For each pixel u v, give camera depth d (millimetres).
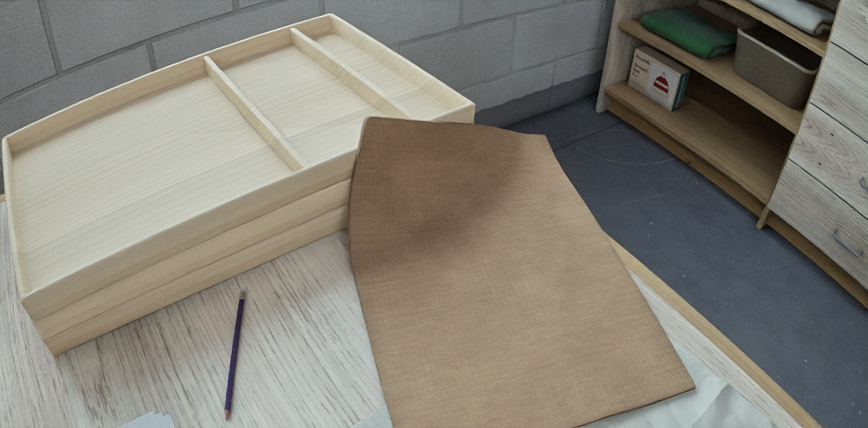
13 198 429
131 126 524
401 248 477
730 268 1493
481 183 527
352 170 469
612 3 1884
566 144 1890
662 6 1891
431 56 1589
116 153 492
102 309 391
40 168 478
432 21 1516
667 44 1699
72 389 369
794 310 1375
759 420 358
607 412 365
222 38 1208
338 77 580
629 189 1731
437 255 474
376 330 419
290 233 466
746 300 1407
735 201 1705
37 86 999
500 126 1931
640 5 1815
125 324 416
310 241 484
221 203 412
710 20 1903
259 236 448
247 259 454
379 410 375
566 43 1873
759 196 1571
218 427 360
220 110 540
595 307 434
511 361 398
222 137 507
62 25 961
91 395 367
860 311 1359
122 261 379
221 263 441
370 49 612
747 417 361
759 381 384
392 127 466
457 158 518
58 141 509
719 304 1400
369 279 454
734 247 1554
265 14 1235
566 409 369
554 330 415
